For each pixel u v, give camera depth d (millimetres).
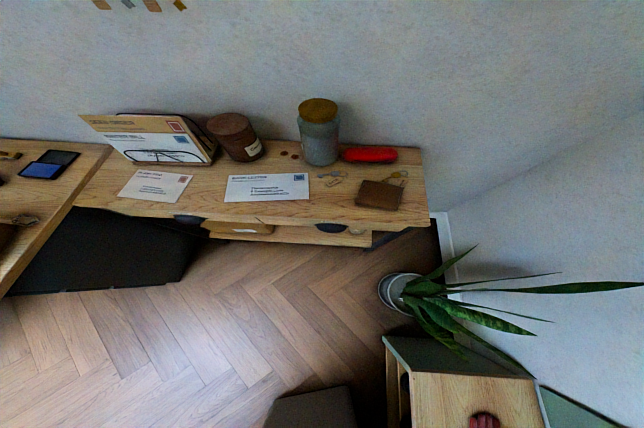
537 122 546
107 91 533
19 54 449
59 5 357
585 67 403
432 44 380
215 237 1109
